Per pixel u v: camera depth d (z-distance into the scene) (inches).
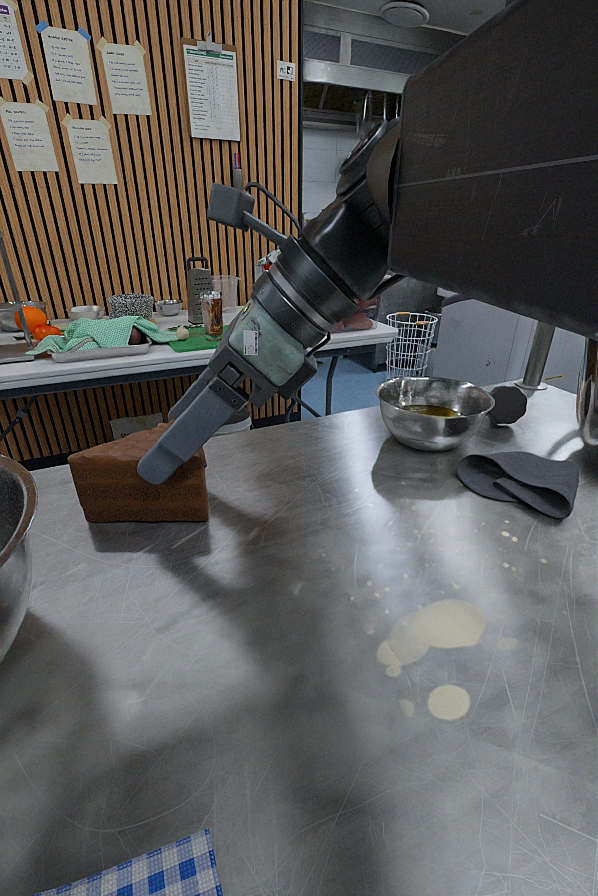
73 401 82.84
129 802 7.78
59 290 74.78
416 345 144.12
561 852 7.20
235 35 69.85
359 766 8.31
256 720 9.06
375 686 9.73
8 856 7.12
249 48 71.32
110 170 70.37
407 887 6.82
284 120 77.84
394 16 132.67
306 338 12.29
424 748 8.60
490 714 9.19
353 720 9.07
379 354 139.35
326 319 12.17
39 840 7.30
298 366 11.54
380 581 12.53
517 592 12.19
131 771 8.21
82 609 11.58
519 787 8.02
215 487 16.81
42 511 15.39
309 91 167.03
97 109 66.60
